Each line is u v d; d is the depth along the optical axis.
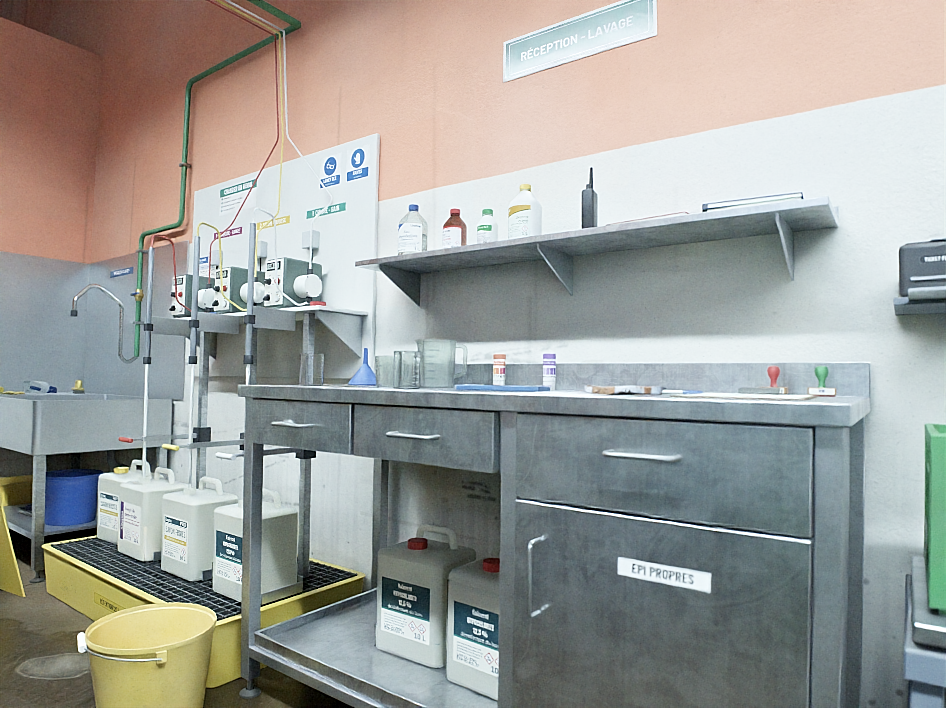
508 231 1.795
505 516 1.240
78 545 2.520
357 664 1.612
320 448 1.558
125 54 3.702
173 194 3.256
